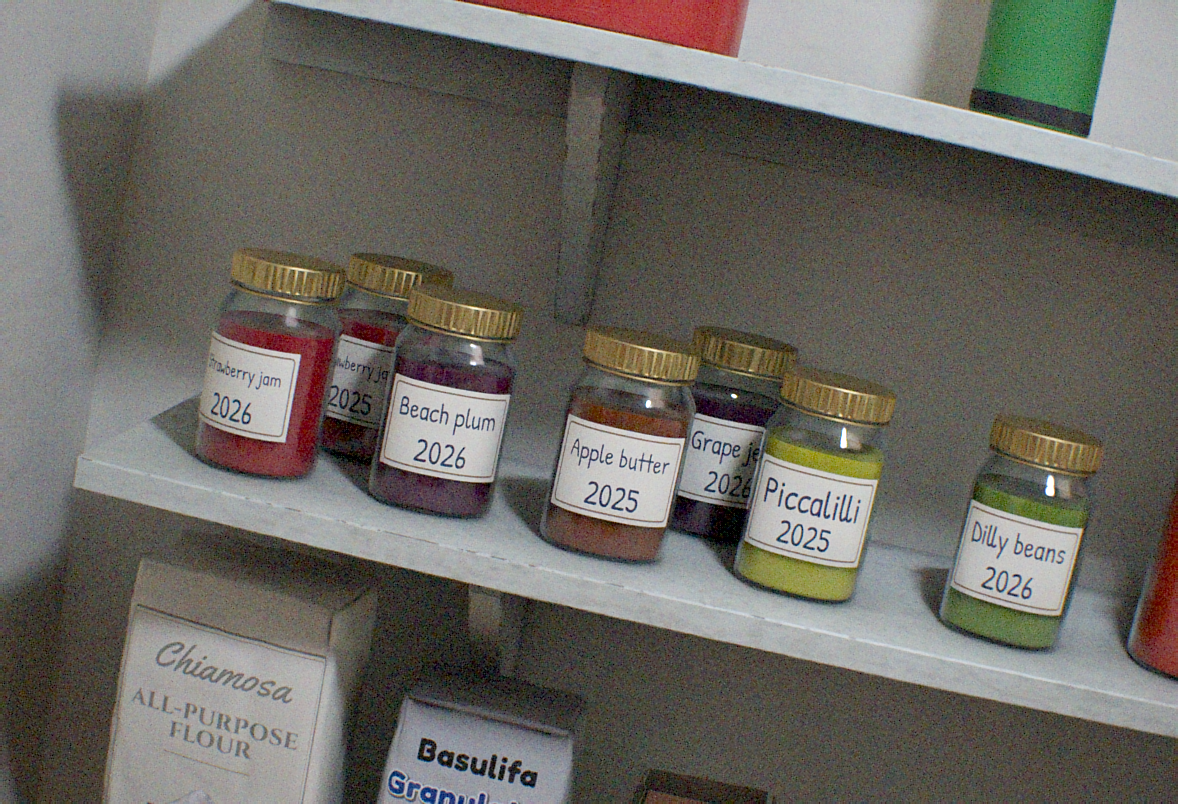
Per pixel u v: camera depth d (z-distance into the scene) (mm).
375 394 1245
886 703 1368
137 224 1378
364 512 1138
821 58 1305
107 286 1381
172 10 1351
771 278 1332
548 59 1305
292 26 1321
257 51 1349
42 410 1298
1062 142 1031
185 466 1154
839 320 1331
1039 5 1102
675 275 1339
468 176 1345
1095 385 1317
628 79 1232
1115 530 1331
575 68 1106
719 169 1325
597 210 1217
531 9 1087
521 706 1206
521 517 1206
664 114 1301
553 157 1336
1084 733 1355
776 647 1092
